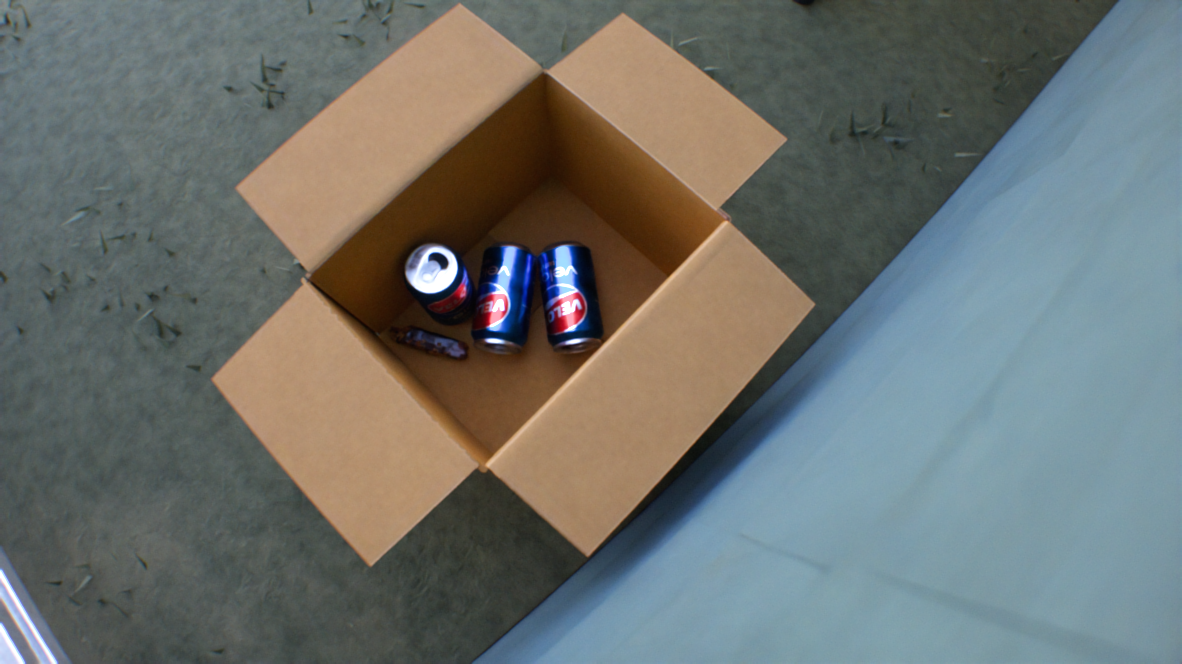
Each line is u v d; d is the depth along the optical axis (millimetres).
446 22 557
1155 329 134
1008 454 154
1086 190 279
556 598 610
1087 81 519
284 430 467
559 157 696
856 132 796
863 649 137
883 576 157
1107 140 309
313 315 496
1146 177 207
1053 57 848
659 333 493
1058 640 91
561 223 744
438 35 553
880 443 258
